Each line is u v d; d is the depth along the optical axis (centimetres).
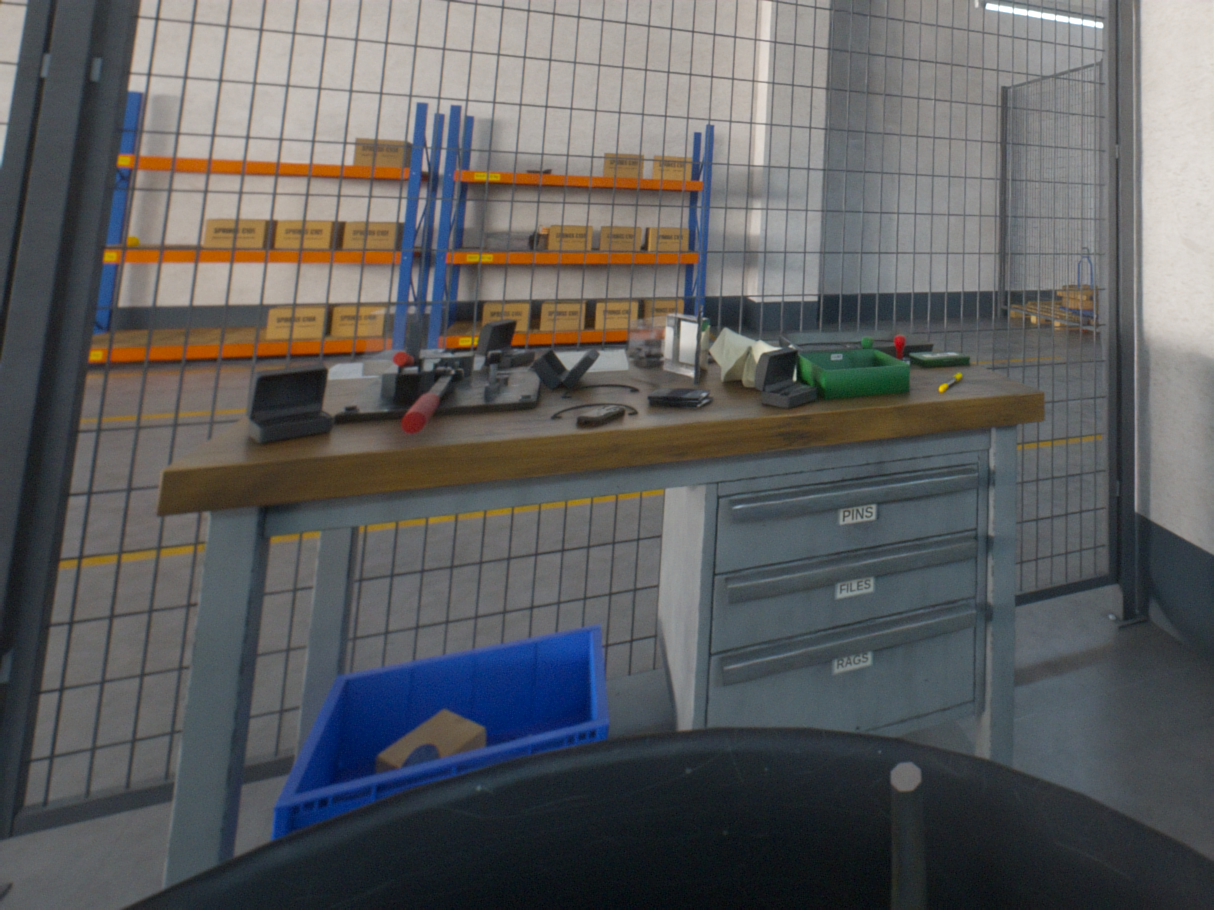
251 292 569.1
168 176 554.7
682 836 37.8
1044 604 217.5
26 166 124.8
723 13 742.7
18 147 124.3
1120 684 181.0
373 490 89.9
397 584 217.8
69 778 142.4
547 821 36.3
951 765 37.7
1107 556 210.0
